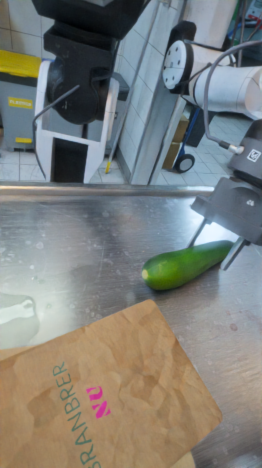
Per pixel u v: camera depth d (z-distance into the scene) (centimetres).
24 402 22.6
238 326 34.2
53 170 64.2
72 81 50.6
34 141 59.8
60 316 29.0
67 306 30.0
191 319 33.1
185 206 50.2
